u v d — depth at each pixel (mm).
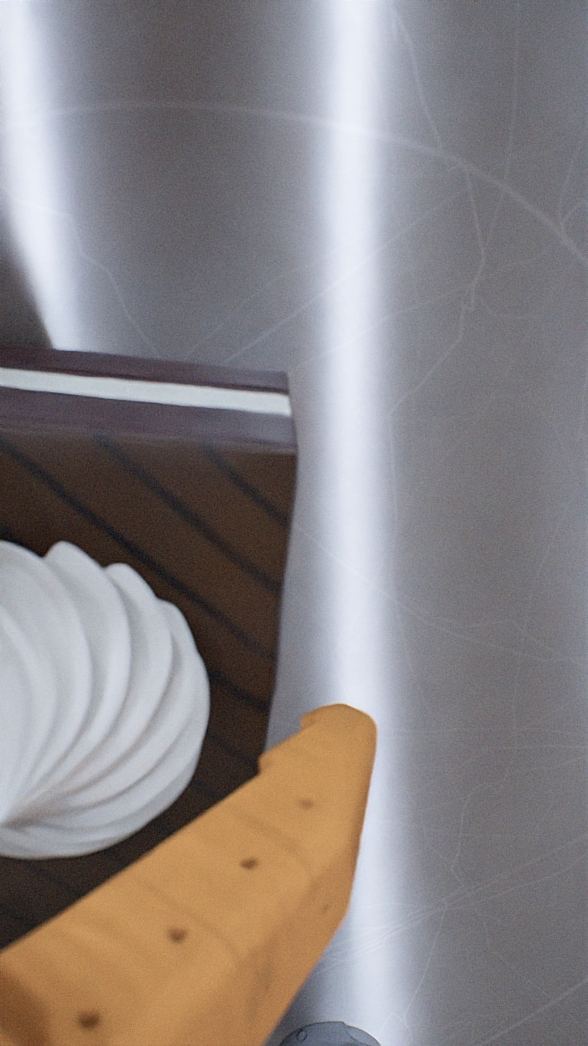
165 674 82
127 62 109
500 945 176
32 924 113
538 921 173
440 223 119
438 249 120
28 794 71
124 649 79
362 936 173
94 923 69
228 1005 67
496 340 126
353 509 135
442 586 142
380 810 160
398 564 140
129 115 112
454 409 130
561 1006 184
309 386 127
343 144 114
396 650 146
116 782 80
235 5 107
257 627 96
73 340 123
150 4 107
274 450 89
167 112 112
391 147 115
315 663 147
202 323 123
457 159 115
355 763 92
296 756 91
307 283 121
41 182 115
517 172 116
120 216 117
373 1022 184
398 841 163
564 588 143
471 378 128
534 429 131
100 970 64
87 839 83
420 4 108
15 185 115
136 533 91
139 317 122
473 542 139
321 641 145
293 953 76
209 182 115
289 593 141
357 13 108
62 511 90
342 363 126
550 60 111
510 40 110
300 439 131
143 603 84
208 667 98
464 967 178
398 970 178
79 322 122
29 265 119
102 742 77
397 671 148
